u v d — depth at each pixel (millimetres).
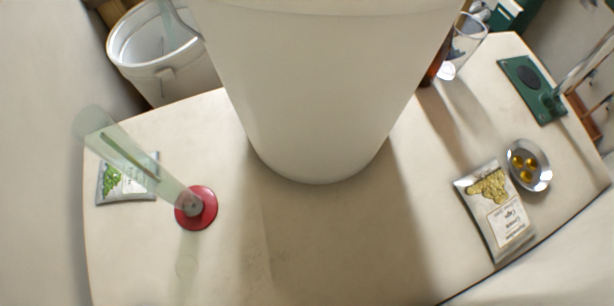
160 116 563
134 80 607
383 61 208
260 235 464
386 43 189
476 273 432
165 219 471
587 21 1179
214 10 181
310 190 498
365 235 465
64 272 383
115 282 418
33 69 408
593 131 1373
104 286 412
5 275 246
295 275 437
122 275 424
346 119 286
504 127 558
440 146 536
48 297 318
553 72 1610
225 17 182
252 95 275
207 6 182
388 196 494
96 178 501
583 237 314
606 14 1021
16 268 273
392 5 150
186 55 593
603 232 271
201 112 566
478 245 453
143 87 642
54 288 341
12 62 342
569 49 1403
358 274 438
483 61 642
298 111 273
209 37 226
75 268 419
